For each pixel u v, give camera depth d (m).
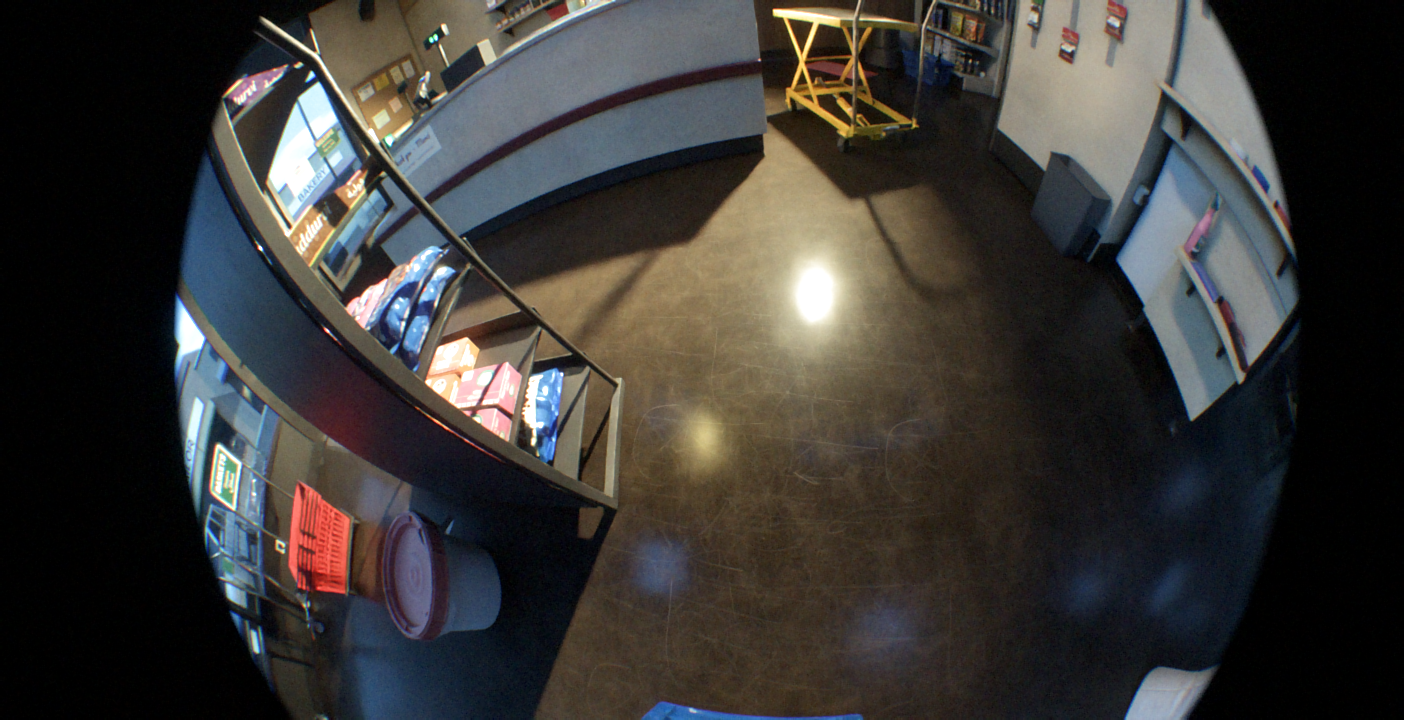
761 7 2.301
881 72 2.313
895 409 0.770
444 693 0.384
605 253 1.267
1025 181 1.201
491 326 0.589
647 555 0.668
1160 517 0.327
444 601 0.402
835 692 0.449
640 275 1.157
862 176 1.321
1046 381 0.710
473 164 1.242
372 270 1.677
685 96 1.260
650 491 0.751
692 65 1.148
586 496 0.610
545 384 0.699
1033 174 1.123
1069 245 0.886
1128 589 0.289
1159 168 0.419
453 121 1.034
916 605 0.520
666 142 1.431
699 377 0.902
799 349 0.904
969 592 0.500
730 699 0.470
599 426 0.862
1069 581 0.410
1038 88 0.859
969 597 0.494
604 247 1.291
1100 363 0.679
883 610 0.532
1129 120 0.417
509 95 1.053
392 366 0.225
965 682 0.381
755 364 0.899
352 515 0.717
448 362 0.521
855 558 0.607
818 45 2.628
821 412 0.800
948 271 0.977
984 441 0.676
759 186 1.356
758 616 0.571
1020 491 0.584
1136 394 0.572
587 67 1.066
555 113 1.197
